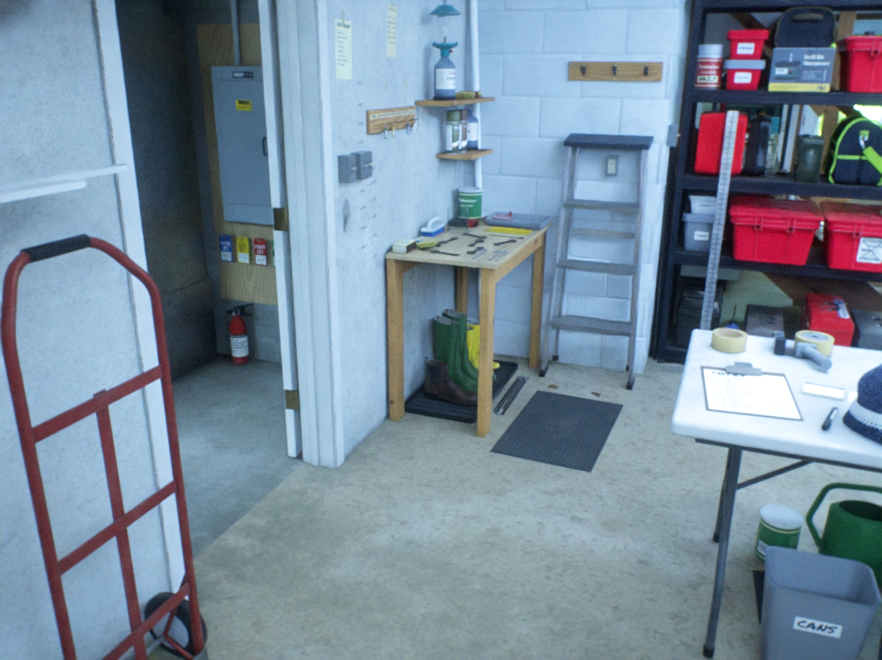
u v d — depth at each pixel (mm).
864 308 4278
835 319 3801
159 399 2058
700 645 2170
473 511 2825
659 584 2428
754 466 3152
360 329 3185
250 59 3705
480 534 2685
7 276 1384
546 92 3832
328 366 2975
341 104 2797
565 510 2834
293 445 3162
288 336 3001
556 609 2314
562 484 3011
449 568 2502
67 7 1638
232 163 3802
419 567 2506
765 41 4059
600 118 3773
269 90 2696
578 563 2530
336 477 3054
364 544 2626
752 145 3856
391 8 3074
